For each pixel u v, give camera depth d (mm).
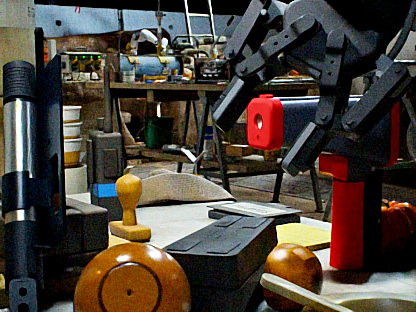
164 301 508
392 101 551
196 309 573
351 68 557
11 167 659
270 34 17935
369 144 767
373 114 557
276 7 601
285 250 631
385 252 824
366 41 556
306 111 729
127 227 918
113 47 13677
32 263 628
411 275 759
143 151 6049
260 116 731
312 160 559
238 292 567
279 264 623
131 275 510
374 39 554
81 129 7918
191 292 569
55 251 707
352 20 565
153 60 6389
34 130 680
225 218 701
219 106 586
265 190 6268
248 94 595
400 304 554
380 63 554
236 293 566
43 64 718
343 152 757
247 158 5457
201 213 1101
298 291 526
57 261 709
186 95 5702
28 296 610
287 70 602
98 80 7995
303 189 6301
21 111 678
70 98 7787
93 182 1028
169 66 6454
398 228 813
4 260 639
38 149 688
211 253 568
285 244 642
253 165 5045
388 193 6063
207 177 6426
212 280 563
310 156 552
